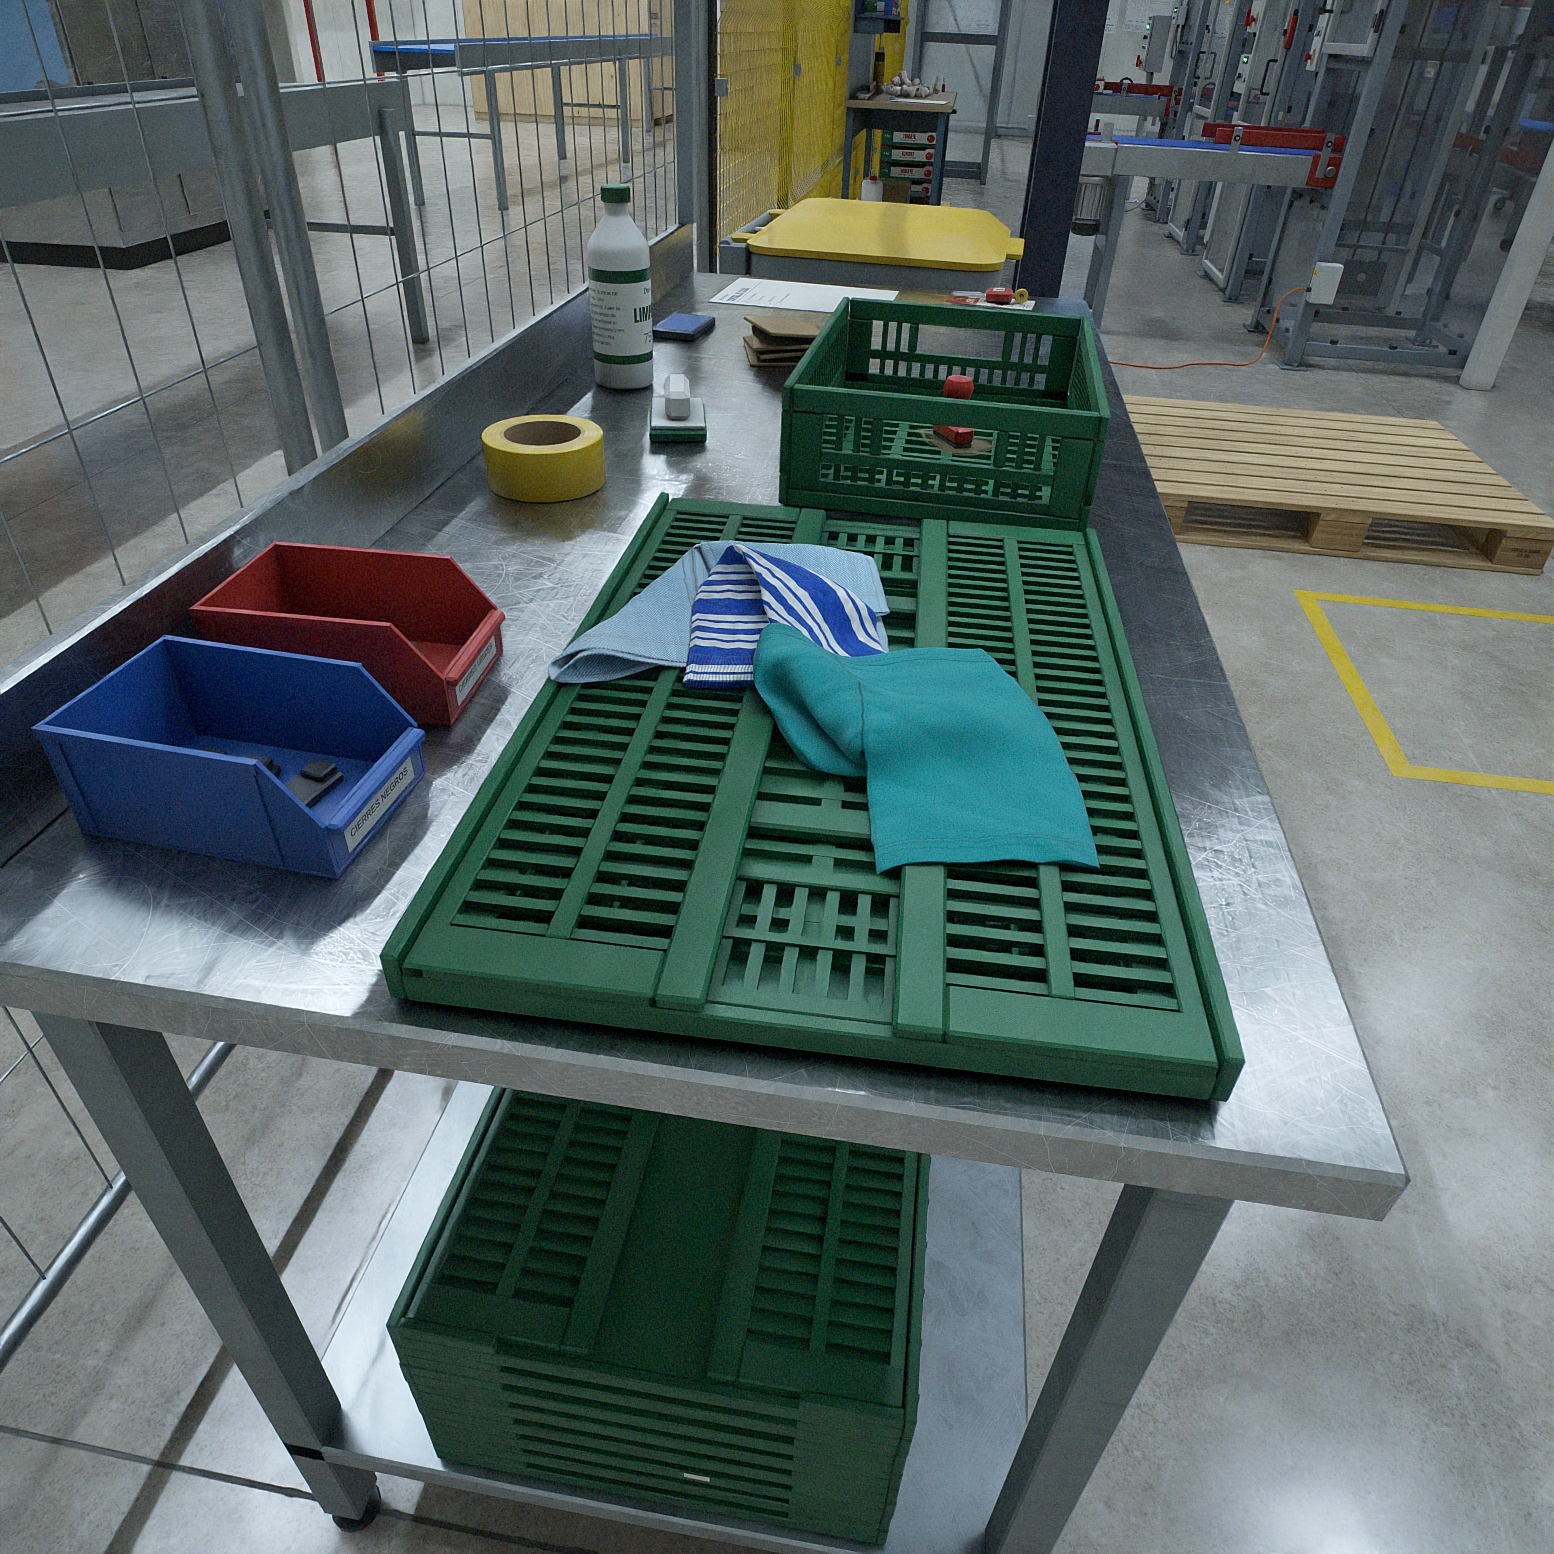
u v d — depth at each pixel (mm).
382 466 937
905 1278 832
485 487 1059
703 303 1758
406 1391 969
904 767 626
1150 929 536
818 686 661
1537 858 1988
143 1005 520
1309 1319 1255
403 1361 812
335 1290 1242
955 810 600
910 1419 742
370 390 4087
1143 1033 476
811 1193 891
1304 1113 479
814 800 643
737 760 638
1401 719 2379
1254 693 2449
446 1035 500
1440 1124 1489
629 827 587
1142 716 688
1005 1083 487
